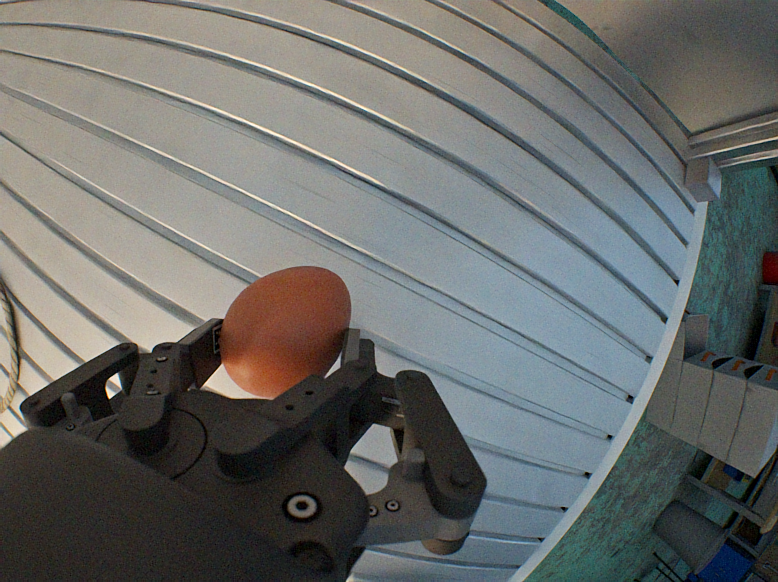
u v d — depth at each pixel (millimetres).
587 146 248
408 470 70
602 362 255
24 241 175
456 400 238
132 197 193
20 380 181
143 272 199
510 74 223
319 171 211
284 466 63
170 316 205
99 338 196
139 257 198
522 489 256
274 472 61
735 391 785
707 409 929
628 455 1349
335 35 203
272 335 126
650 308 274
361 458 244
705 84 181
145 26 175
